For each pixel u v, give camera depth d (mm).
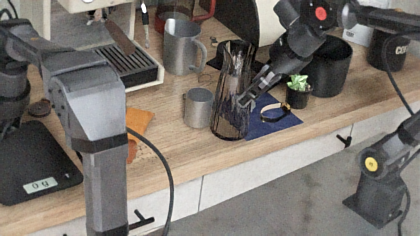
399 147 1379
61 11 1681
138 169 1531
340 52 1854
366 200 1477
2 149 1503
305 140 1811
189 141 1624
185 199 1675
